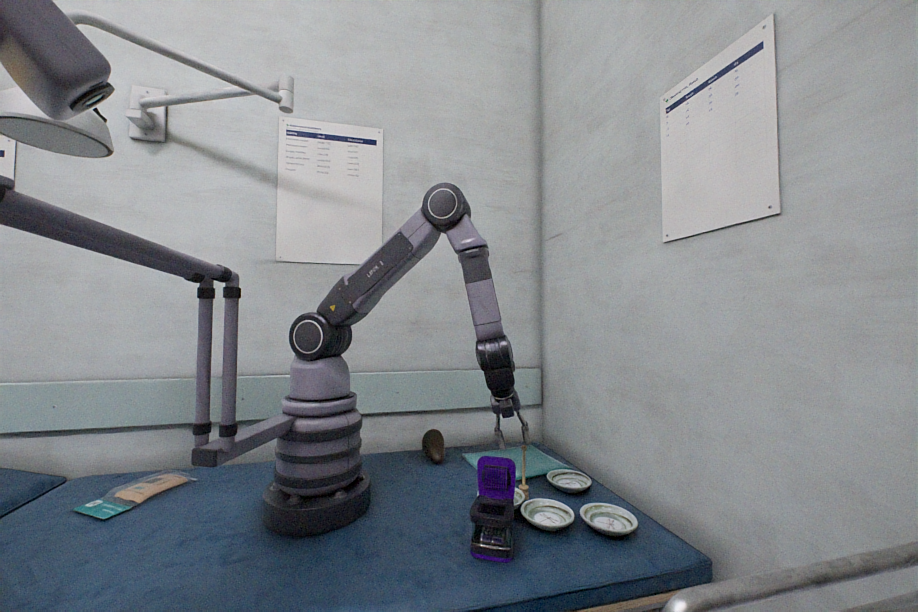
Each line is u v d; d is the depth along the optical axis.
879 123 0.428
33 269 0.907
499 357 0.636
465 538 0.631
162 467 0.955
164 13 0.996
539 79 1.257
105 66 0.310
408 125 1.143
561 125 1.117
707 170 0.636
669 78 0.723
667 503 0.714
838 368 0.461
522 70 1.243
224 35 1.029
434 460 0.943
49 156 0.923
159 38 0.991
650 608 0.588
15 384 0.879
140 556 0.582
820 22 0.484
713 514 0.621
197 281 0.515
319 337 0.695
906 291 0.405
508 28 1.237
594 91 0.959
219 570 0.548
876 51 0.431
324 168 1.075
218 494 0.786
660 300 0.738
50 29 0.284
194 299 0.987
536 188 1.239
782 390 0.522
